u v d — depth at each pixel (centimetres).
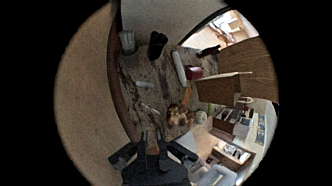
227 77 22.6
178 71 37.2
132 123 33.8
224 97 27.8
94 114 8.0
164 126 40.5
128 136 20.9
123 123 20.6
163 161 5.9
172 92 40.2
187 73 39.1
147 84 32.4
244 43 13.4
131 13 11.3
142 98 34.5
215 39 202.2
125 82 30.5
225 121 155.4
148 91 35.3
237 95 31.1
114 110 18.0
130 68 30.5
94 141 5.3
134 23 20.2
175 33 40.1
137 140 29.4
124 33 11.1
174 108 36.9
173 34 41.3
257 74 14.4
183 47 40.0
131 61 24.8
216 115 214.1
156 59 34.8
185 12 16.0
